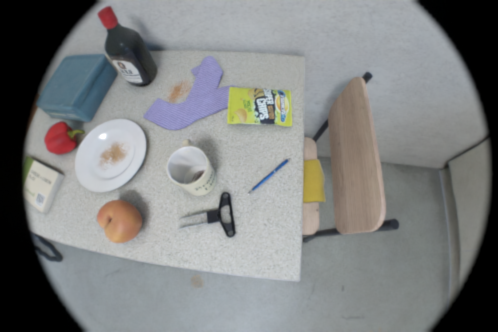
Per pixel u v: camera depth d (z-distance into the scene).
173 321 0.987
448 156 1.096
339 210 0.537
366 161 0.446
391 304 1.002
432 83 0.633
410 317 0.971
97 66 0.501
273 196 0.458
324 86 0.735
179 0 0.478
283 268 0.408
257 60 0.596
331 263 1.084
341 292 1.033
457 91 0.634
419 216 1.161
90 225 0.435
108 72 0.547
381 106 0.794
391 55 0.568
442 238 1.112
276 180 0.470
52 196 0.449
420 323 0.953
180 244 0.424
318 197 0.749
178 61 0.599
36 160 0.493
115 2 0.466
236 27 0.549
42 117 0.545
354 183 0.483
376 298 1.016
